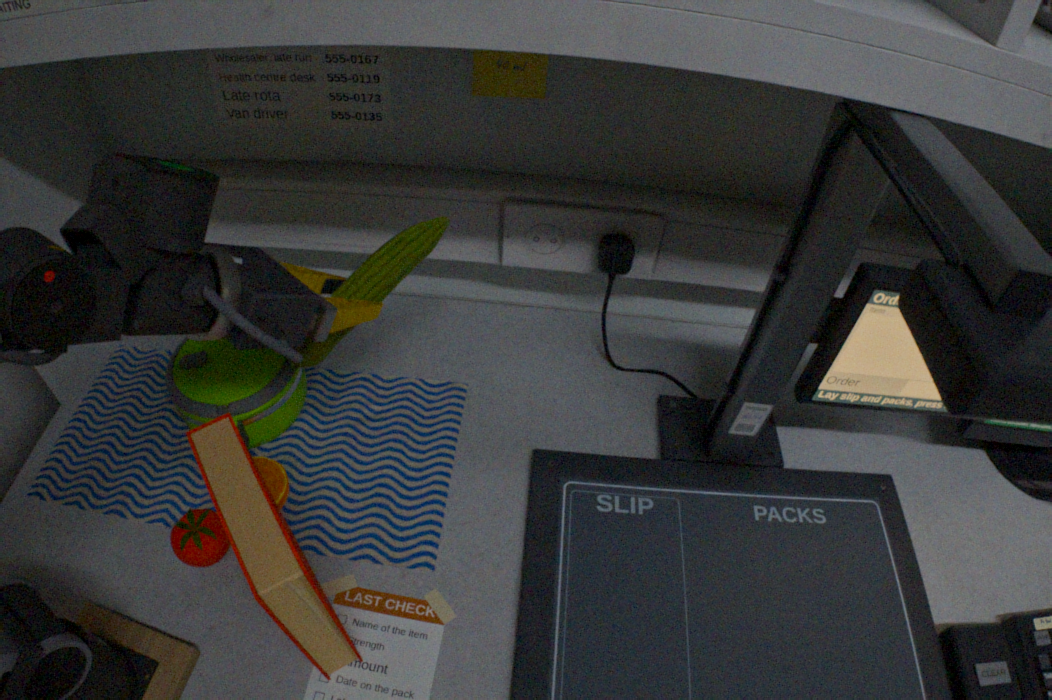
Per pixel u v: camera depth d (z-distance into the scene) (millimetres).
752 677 477
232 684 465
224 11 320
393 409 684
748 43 311
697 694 468
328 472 622
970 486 631
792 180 638
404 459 639
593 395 712
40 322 267
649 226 640
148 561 536
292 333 425
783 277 474
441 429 668
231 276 377
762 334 518
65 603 494
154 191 309
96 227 282
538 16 314
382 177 654
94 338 304
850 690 465
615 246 634
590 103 603
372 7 317
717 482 620
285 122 644
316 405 683
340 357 737
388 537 576
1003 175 585
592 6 307
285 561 346
